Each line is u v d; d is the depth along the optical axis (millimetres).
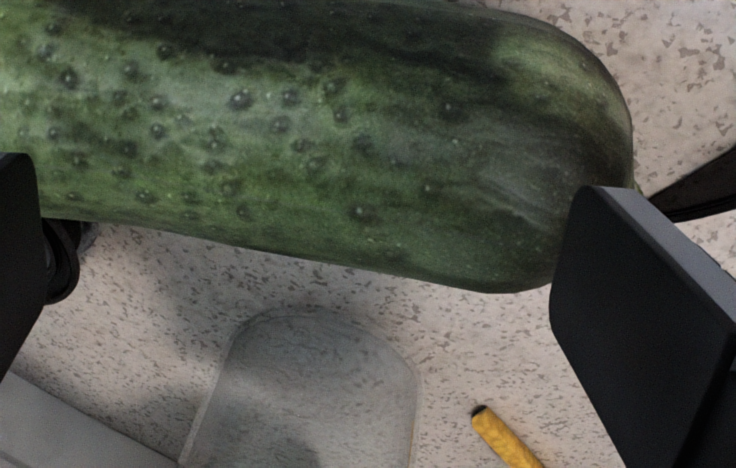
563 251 90
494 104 107
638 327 69
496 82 108
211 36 111
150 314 235
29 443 281
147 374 267
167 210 121
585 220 83
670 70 137
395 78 108
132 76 110
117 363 265
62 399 301
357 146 109
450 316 208
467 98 108
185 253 208
